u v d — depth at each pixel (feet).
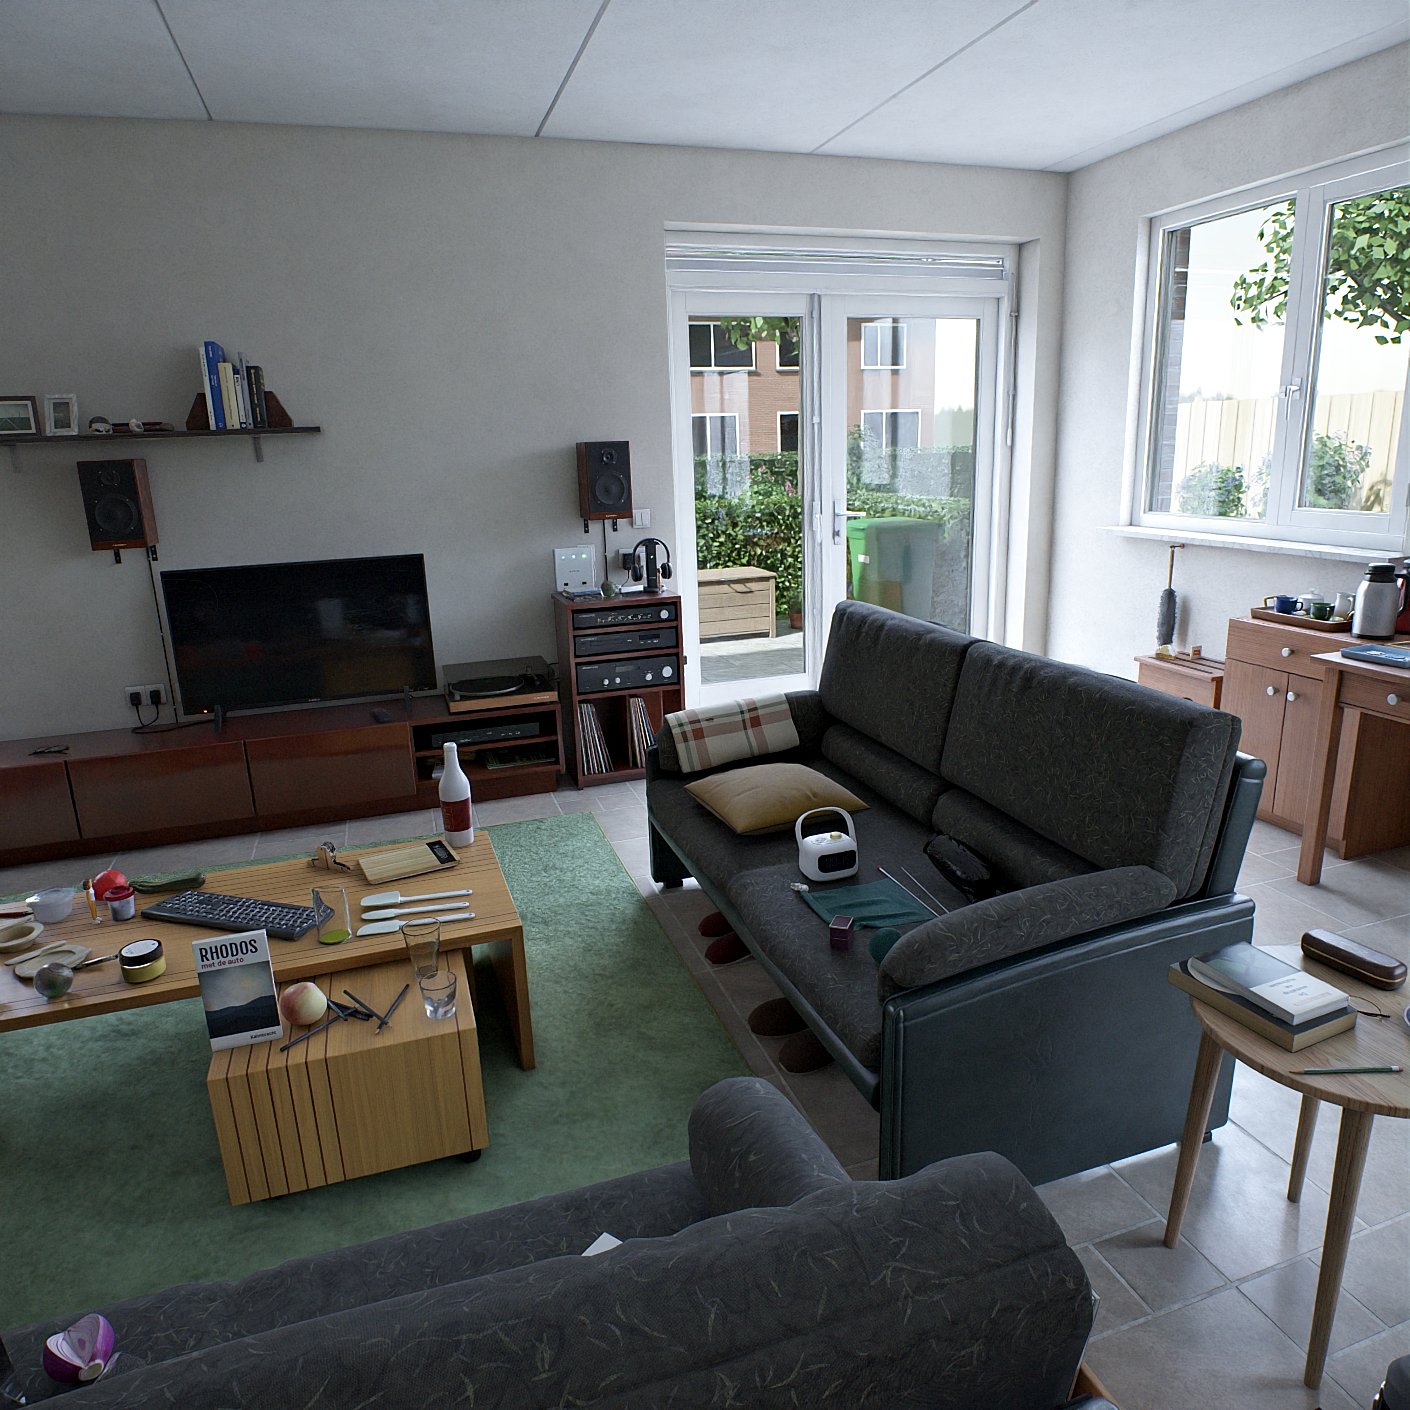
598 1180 6.242
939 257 15.548
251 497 12.553
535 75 10.531
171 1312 3.836
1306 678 10.680
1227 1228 5.709
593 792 13.495
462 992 6.511
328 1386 1.739
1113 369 14.753
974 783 7.618
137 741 11.966
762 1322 1.885
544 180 12.791
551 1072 7.369
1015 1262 2.028
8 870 11.462
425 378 12.892
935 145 13.564
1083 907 5.615
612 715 14.664
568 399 13.542
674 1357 1.819
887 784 8.817
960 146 13.639
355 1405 1.713
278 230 11.955
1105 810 6.259
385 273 12.449
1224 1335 5.017
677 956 9.010
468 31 9.337
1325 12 9.353
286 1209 6.067
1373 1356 4.847
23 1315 5.309
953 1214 2.112
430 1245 4.179
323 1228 5.904
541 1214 4.332
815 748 10.310
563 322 13.284
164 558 12.391
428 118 11.755
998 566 17.025
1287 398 12.045
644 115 11.961
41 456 11.701
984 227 14.914
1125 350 14.471
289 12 8.744
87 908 7.603
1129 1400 4.696
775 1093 4.153
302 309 12.242
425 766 13.401
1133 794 6.068
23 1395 3.477
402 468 13.060
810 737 10.241
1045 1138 5.878
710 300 14.578
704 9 9.054
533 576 13.953
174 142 11.395
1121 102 11.927
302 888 7.858
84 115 11.041
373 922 7.247
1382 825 10.623
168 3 8.433
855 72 10.755
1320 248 11.560
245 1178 5.855
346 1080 5.918
